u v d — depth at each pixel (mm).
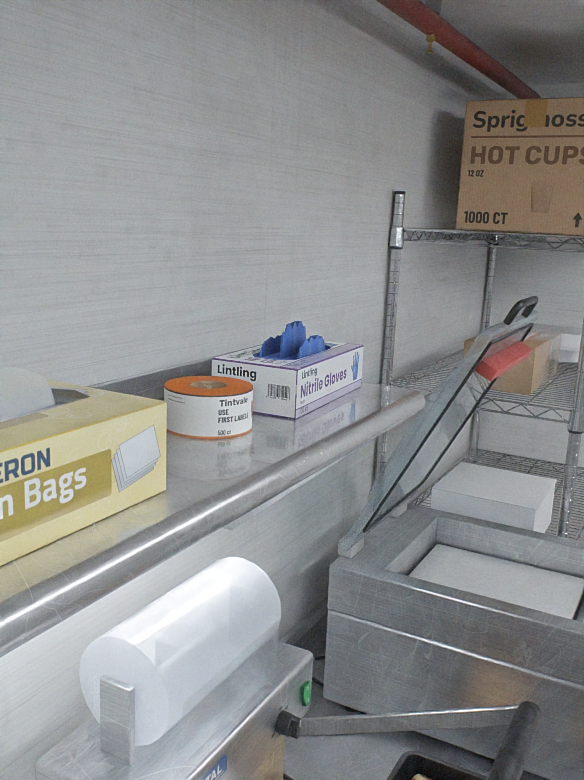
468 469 2047
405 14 1372
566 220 1771
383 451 1857
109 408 662
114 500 651
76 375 936
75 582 545
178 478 749
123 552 592
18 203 822
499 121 1803
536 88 2420
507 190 1821
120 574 583
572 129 1732
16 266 832
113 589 583
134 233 992
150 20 962
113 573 577
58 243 880
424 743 1403
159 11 975
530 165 1787
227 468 785
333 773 1317
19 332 848
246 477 761
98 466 627
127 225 978
